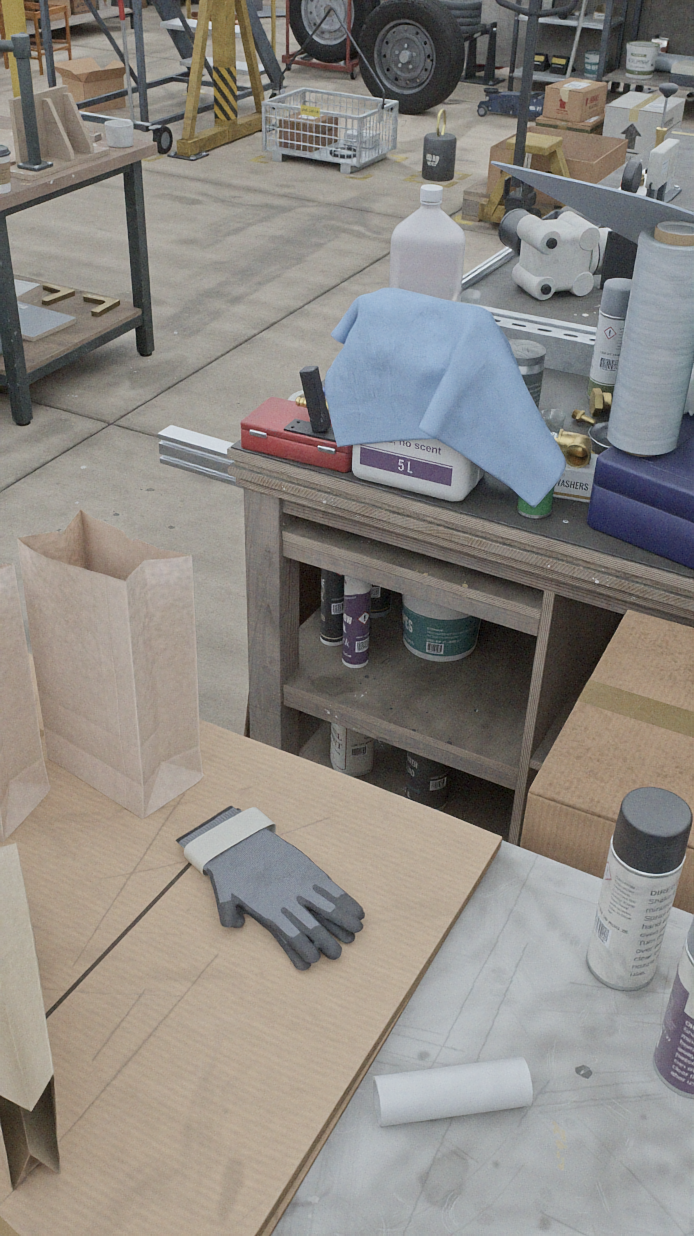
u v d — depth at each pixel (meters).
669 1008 1.032
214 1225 0.924
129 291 5.092
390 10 7.536
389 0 7.527
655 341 1.590
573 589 1.799
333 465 1.887
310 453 1.893
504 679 2.235
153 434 4.017
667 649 1.560
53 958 1.129
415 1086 1.010
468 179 6.631
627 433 1.676
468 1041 1.093
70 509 3.594
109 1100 1.010
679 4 8.145
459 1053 1.082
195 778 1.327
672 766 1.376
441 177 6.563
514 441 1.720
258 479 1.951
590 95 6.296
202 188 6.361
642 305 1.578
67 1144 0.977
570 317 2.455
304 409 1.960
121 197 6.192
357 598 2.161
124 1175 0.957
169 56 9.222
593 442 1.942
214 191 6.322
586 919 1.213
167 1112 1.003
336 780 1.331
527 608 1.857
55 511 3.582
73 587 1.174
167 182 6.436
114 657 1.192
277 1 11.532
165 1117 0.999
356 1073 1.035
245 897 1.168
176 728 1.287
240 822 1.247
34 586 1.216
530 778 2.057
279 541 2.024
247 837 1.235
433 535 1.854
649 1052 1.088
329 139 6.898
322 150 6.817
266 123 6.747
